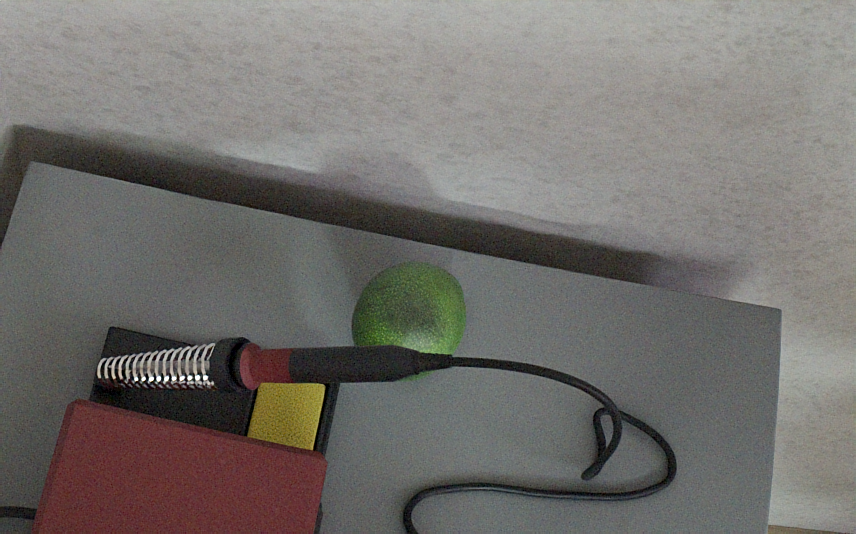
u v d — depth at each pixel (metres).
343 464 0.754
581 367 0.784
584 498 0.734
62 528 0.658
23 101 0.902
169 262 0.826
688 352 0.787
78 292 0.815
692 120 0.741
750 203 0.796
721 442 0.753
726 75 0.700
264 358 0.689
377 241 0.834
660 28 0.683
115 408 0.698
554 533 0.727
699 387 0.774
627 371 0.782
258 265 0.825
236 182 0.922
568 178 0.821
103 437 0.685
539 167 0.819
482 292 0.813
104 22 0.803
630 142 0.774
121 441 0.684
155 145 0.907
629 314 0.803
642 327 0.798
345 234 0.836
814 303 0.879
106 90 0.865
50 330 0.801
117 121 0.893
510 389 0.778
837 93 0.687
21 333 0.800
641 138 0.768
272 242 0.834
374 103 0.804
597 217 0.851
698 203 0.810
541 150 0.803
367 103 0.806
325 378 0.669
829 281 0.850
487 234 0.901
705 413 0.764
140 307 0.810
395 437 0.763
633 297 0.809
